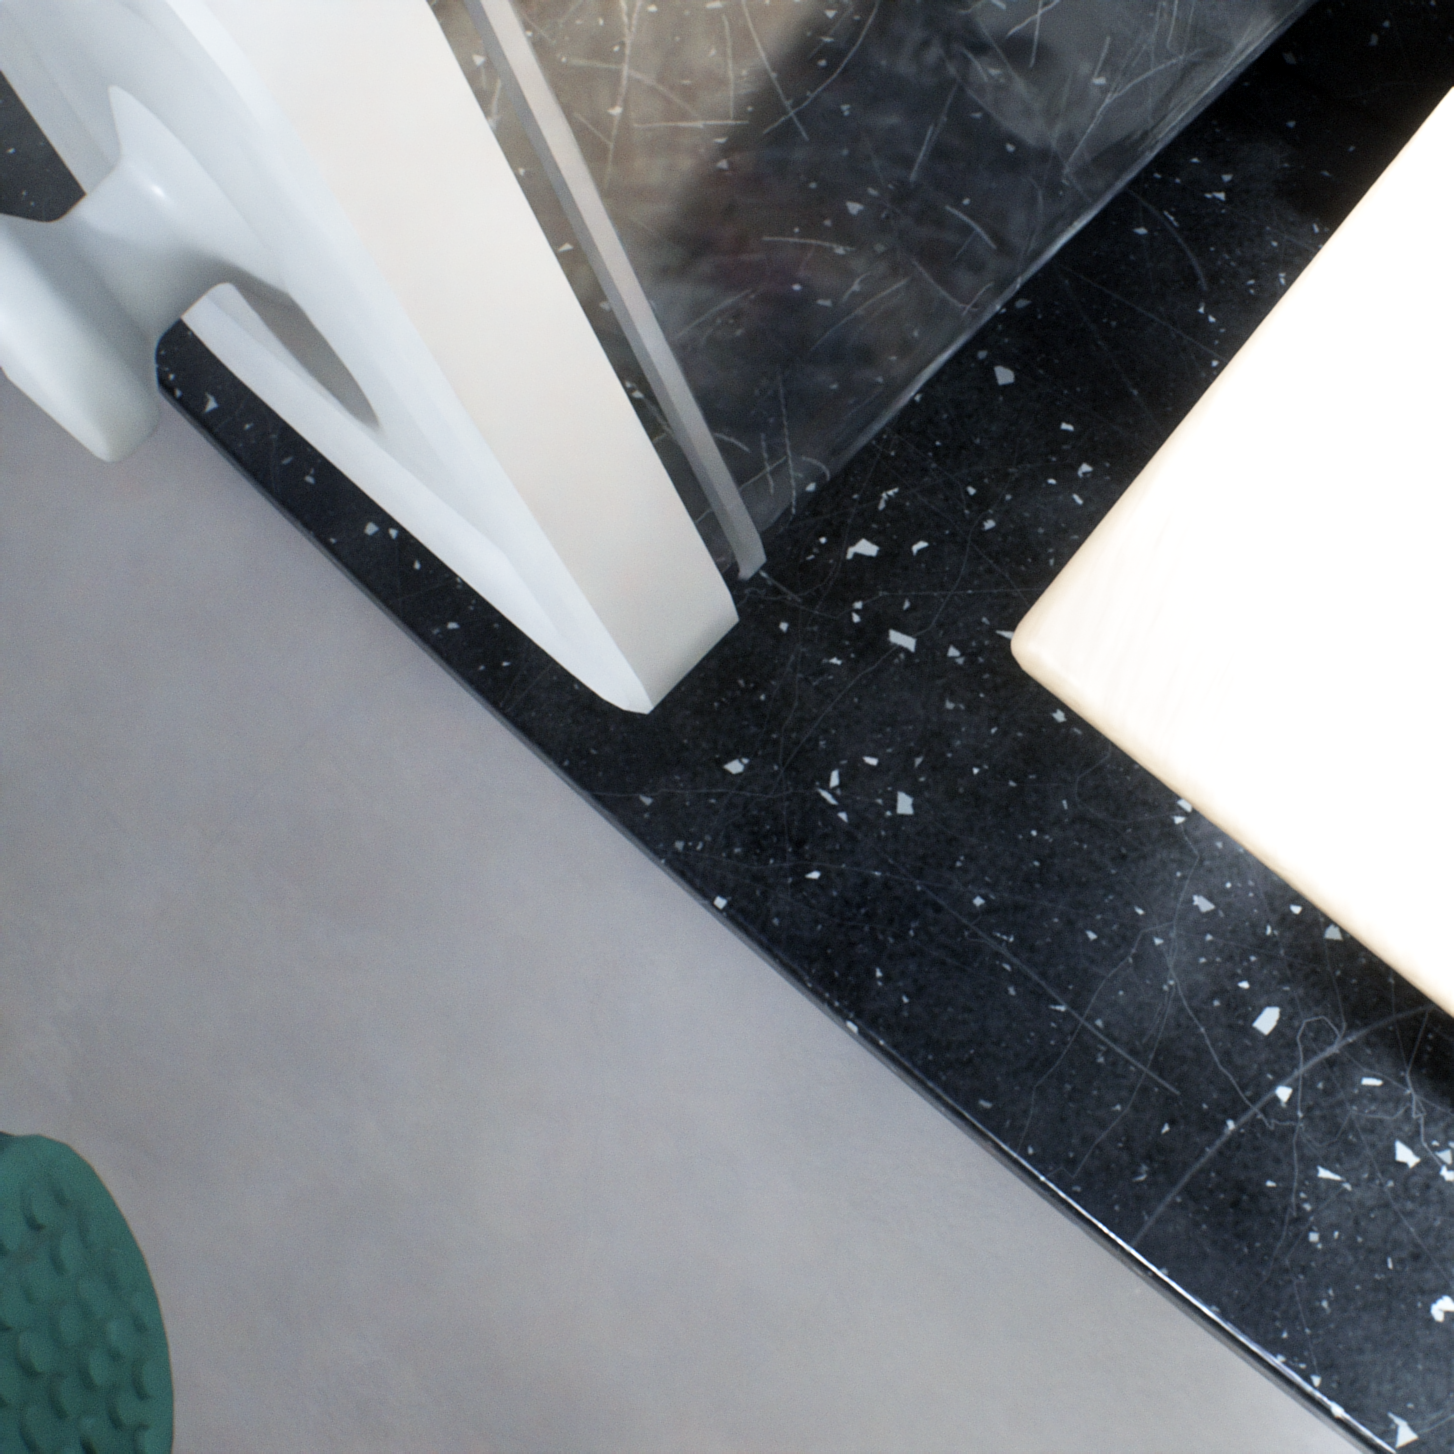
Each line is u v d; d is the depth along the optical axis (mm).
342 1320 295
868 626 326
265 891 333
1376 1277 266
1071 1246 289
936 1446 277
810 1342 286
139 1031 323
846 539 334
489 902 327
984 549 330
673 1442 281
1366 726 173
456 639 335
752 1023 312
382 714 347
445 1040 316
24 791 350
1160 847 301
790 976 301
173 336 379
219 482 378
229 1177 308
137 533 375
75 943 333
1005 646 321
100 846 342
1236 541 178
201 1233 304
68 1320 100
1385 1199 272
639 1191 300
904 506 336
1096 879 300
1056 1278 287
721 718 321
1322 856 171
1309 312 180
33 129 422
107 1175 310
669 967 318
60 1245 102
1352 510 176
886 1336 285
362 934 327
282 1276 299
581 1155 304
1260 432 179
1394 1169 273
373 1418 286
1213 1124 280
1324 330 179
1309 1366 262
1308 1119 279
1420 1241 268
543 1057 313
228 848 338
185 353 376
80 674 361
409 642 354
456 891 329
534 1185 303
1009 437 340
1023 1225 291
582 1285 294
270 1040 319
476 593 338
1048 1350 282
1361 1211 271
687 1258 294
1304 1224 271
